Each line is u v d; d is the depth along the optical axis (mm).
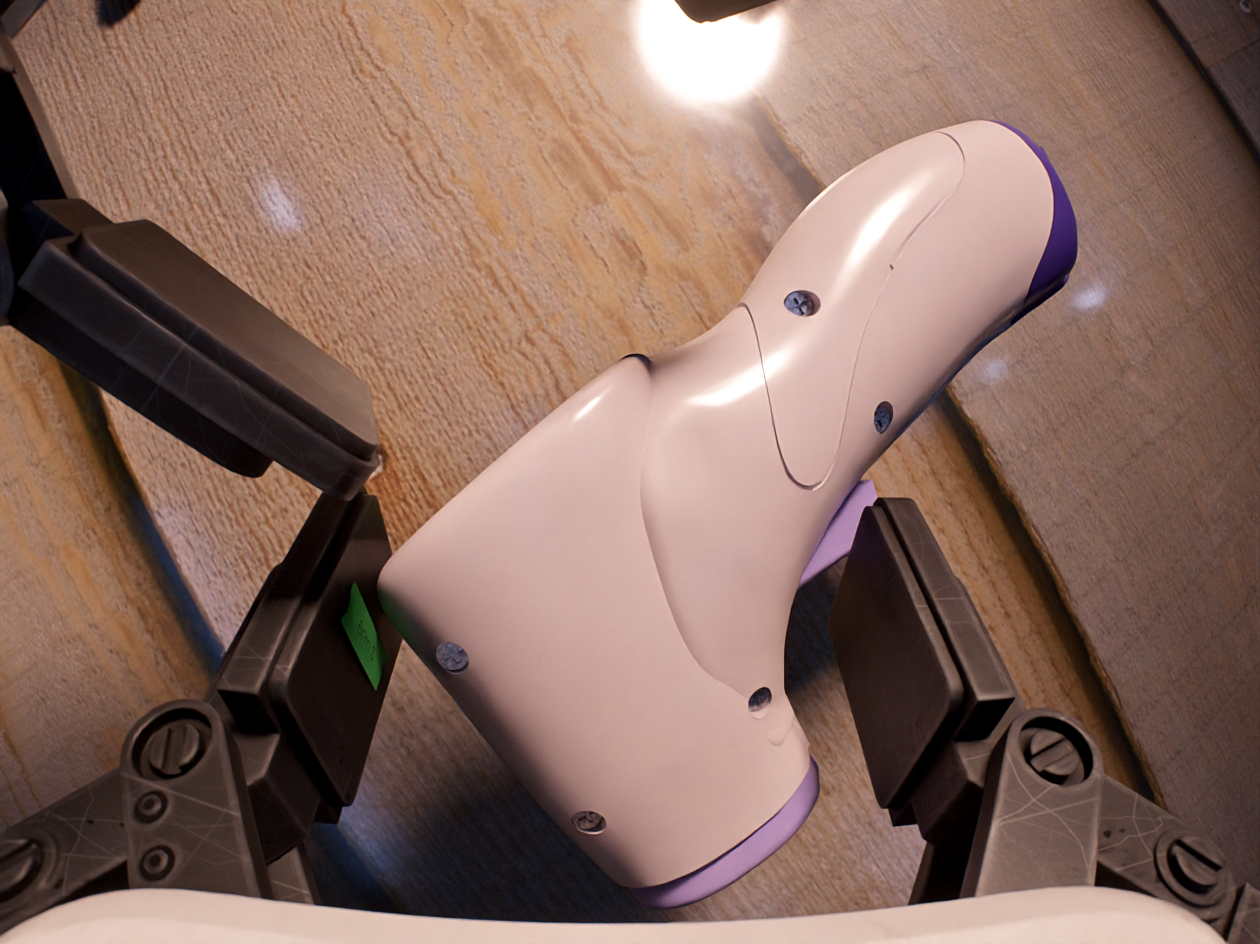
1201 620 206
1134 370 211
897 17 215
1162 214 221
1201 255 222
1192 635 205
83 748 159
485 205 189
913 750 79
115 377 61
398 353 182
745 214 199
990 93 216
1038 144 216
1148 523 206
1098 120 222
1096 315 211
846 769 185
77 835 54
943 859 76
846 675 105
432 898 168
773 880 180
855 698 101
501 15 196
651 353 191
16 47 176
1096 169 219
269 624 72
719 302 195
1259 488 215
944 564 87
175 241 74
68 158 175
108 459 169
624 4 202
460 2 195
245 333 67
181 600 168
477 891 170
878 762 90
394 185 187
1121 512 205
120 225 61
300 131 185
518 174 192
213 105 182
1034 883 53
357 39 190
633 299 192
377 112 188
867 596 98
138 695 164
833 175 204
